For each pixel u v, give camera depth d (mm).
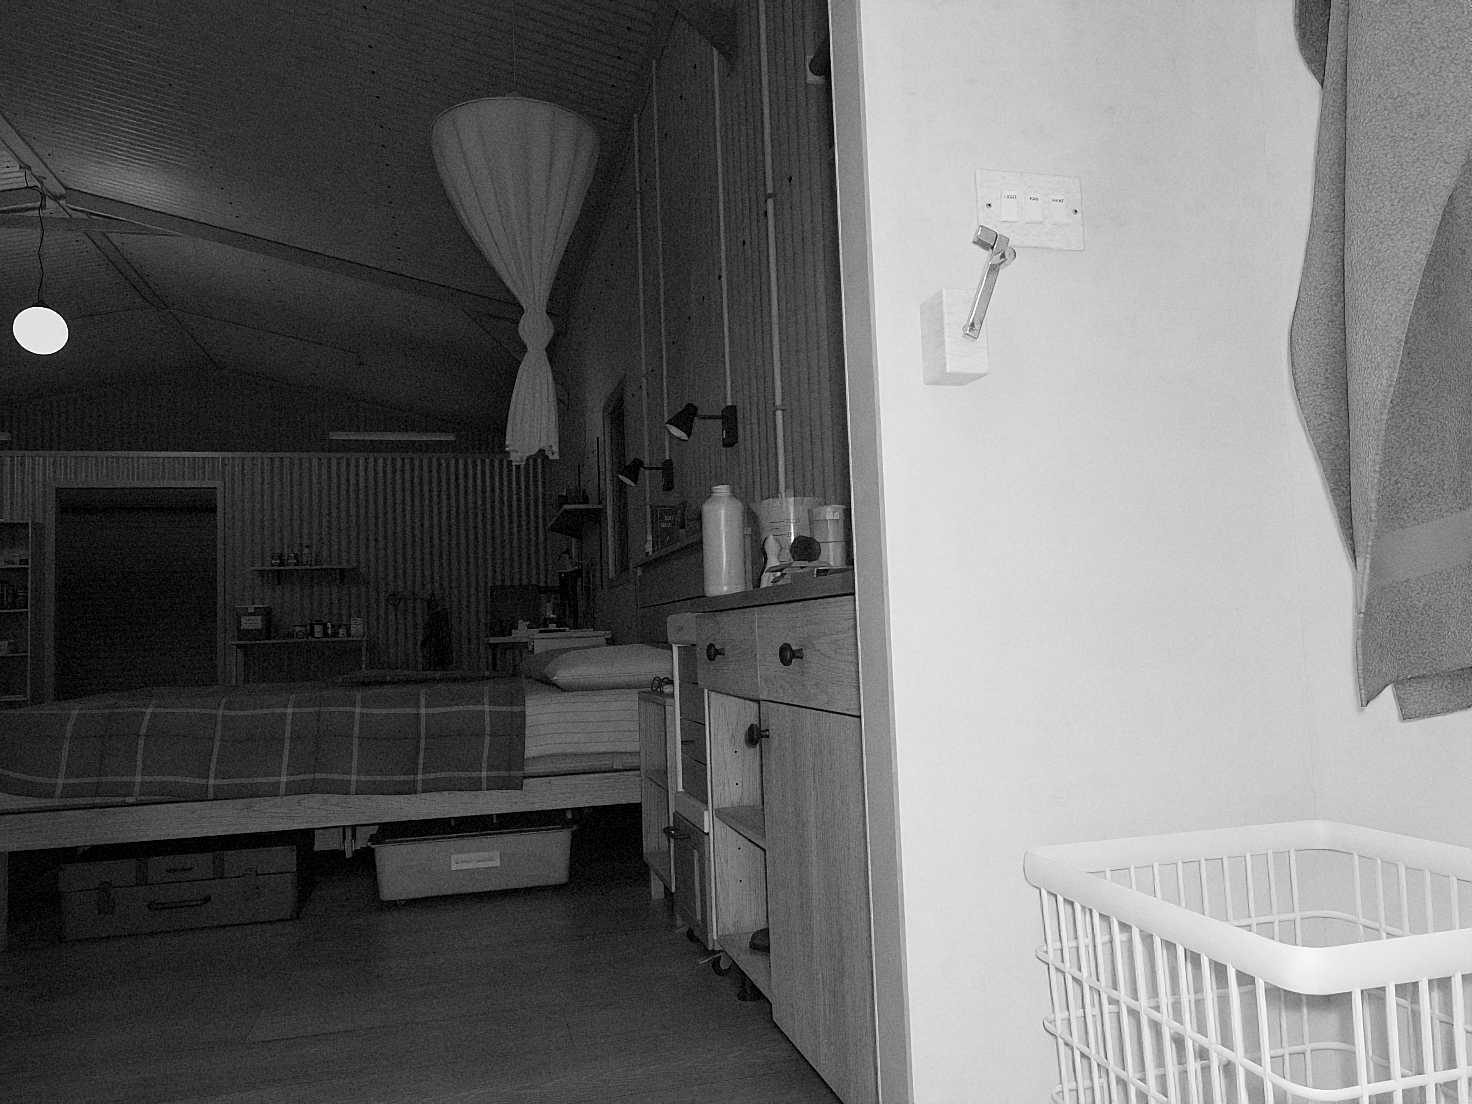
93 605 11409
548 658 3767
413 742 2807
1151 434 1079
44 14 5045
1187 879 1049
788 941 1582
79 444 11544
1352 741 1046
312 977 2300
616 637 5890
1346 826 1025
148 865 2713
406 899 2976
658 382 4570
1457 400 843
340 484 9148
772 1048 1811
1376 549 879
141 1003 2171
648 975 2227
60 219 7217
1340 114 897
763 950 1951
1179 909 754
